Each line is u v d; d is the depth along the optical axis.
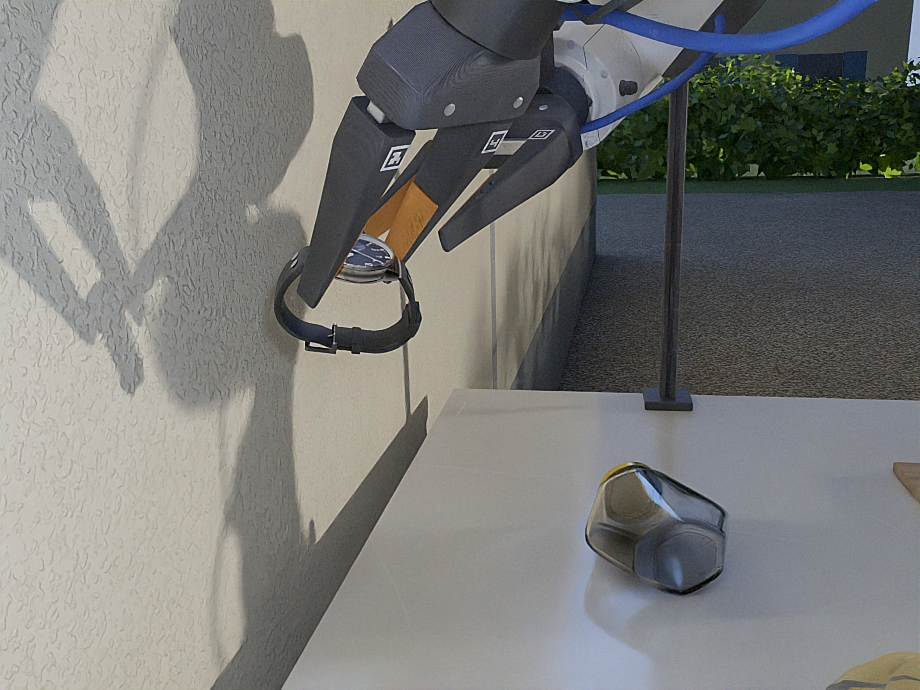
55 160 0.410
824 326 4.368
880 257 6.362
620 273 6.022
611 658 0.584
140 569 0.491
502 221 1.847
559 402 1.116
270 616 0.675
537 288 2.586
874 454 0.917
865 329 4.284
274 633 0.683
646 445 0.961
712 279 5.703
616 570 0.698
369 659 0.591
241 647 0.624
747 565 0.700
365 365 0.904
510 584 0.681
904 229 7.806
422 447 0.975
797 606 0.639
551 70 0.577
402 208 0.459
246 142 0.613
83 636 0.440
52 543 0.415
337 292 0.812
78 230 0.429
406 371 1.073
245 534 0.627
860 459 0.905
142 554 0.493
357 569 0.711
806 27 0.273
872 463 0.894
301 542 0.736
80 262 0.431
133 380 0.480
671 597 0.656
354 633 0.622
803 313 4.664
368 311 0.910
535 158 0.510
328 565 0.805
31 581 0.401
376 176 0.368
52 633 0.416
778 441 0.962
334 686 0.564
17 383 0.388
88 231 0.437
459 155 0.427
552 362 3.167
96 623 0.451
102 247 0.448
